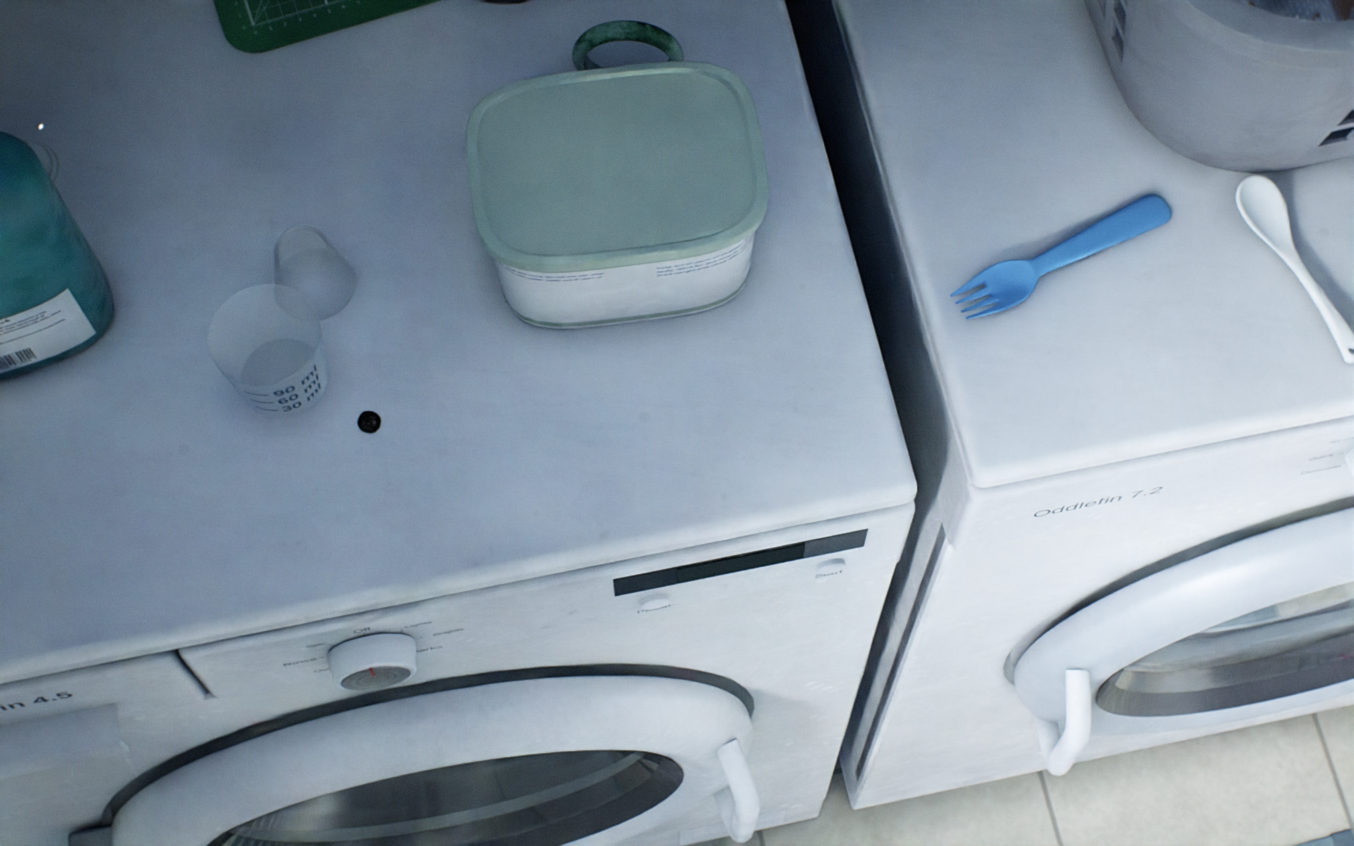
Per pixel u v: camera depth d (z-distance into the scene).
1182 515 1.358
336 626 1.190
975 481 1.208
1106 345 1.231
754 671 1.494
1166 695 1.754
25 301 1.148
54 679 1.176
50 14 1.324
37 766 1.228
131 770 1.390
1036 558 1.379
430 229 1.262
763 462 1.201
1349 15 1.300
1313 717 2.147
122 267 1.251
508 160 1.168
